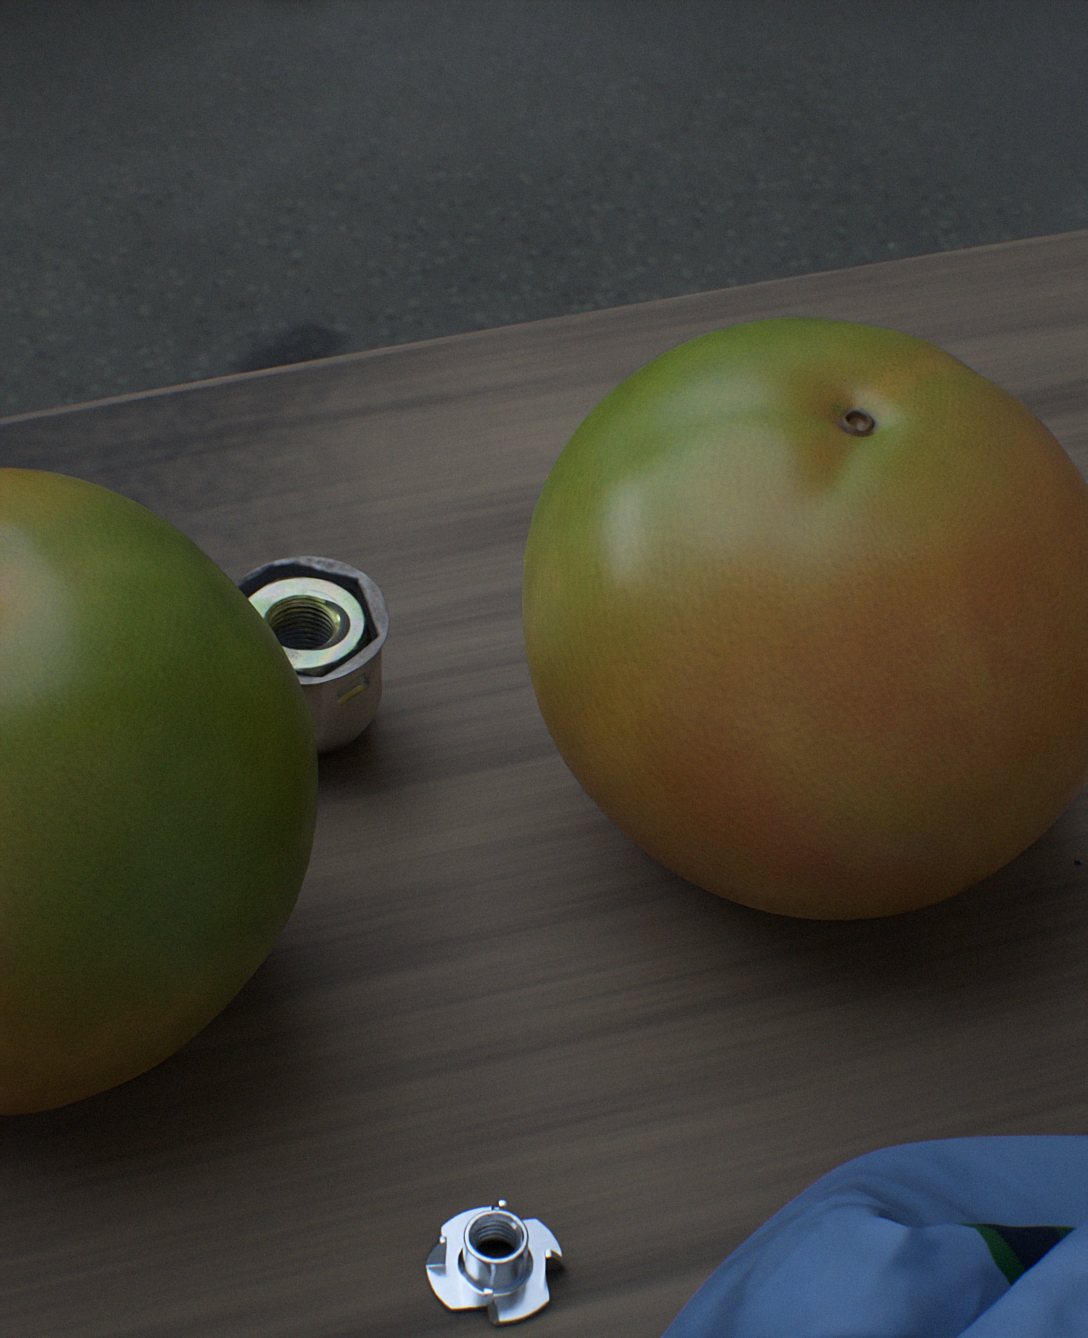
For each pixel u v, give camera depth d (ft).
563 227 6.354
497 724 1.892
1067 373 2.134
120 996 1.536
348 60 6.718
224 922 1.557
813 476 1.606
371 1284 1.621
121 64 6.680
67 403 5.935
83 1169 1.661
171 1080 1.704
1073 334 2.163
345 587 1.838
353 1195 1.658
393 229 6.327
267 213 6.347
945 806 1.621
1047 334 2.161
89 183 6.394
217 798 1.534
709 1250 1.644
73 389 5.962
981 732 1.605
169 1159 1.668
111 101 6.588
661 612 1.609
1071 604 1.635
